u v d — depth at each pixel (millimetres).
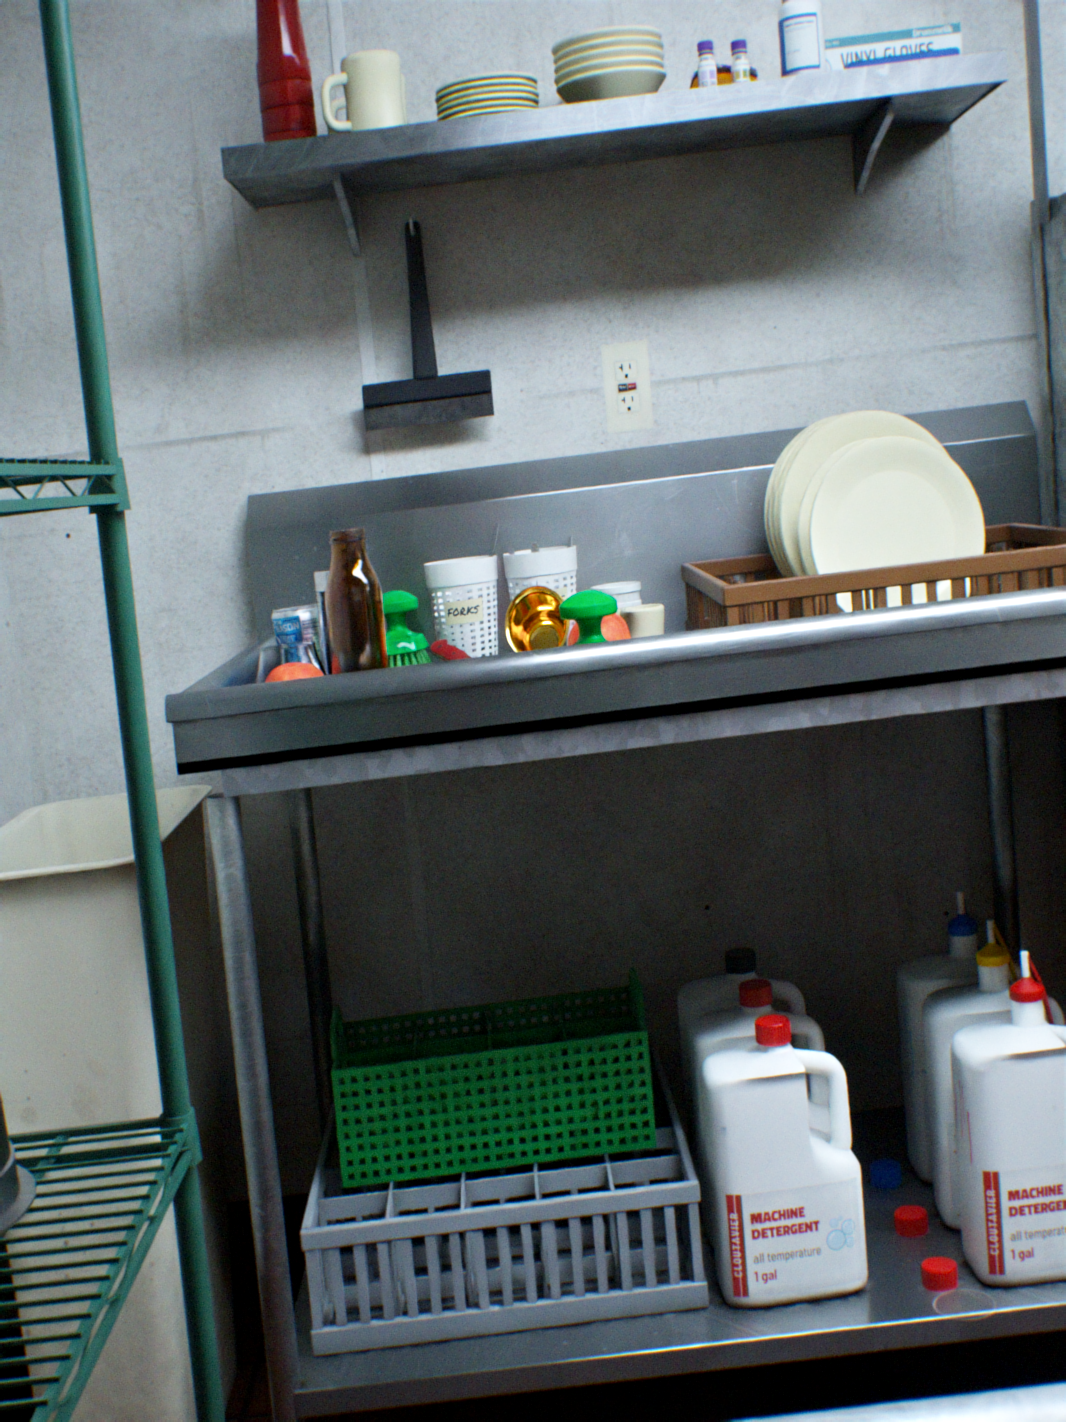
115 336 2620
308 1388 2040
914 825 2696
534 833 2698
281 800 2693
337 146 2299
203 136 2589
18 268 2610
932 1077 2236
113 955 2070
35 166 2594
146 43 2576
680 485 2592
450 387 2580
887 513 2197
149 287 2612
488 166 2483
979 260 2607
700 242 2605
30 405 2631
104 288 2613
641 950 2717
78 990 2076
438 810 2694
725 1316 2089
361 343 2618
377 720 1944
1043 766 2686
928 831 2697
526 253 2607
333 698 1912
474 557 2577
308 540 2601
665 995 2724
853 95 2291
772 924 2712
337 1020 2291
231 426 2634
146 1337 2139
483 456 2638
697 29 2573
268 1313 2024
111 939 2067
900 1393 2291
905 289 2612
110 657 2670
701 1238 2303
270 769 1955
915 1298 2076
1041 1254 2064
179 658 2670
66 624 2665
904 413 2631
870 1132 2581
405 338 2620
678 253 2606
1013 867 2601
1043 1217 2059
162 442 2636
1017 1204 2057
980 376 2625
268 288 2612
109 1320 1182
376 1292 2213
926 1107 2361
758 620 2023
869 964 2719
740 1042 2212
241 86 2582
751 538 2600
